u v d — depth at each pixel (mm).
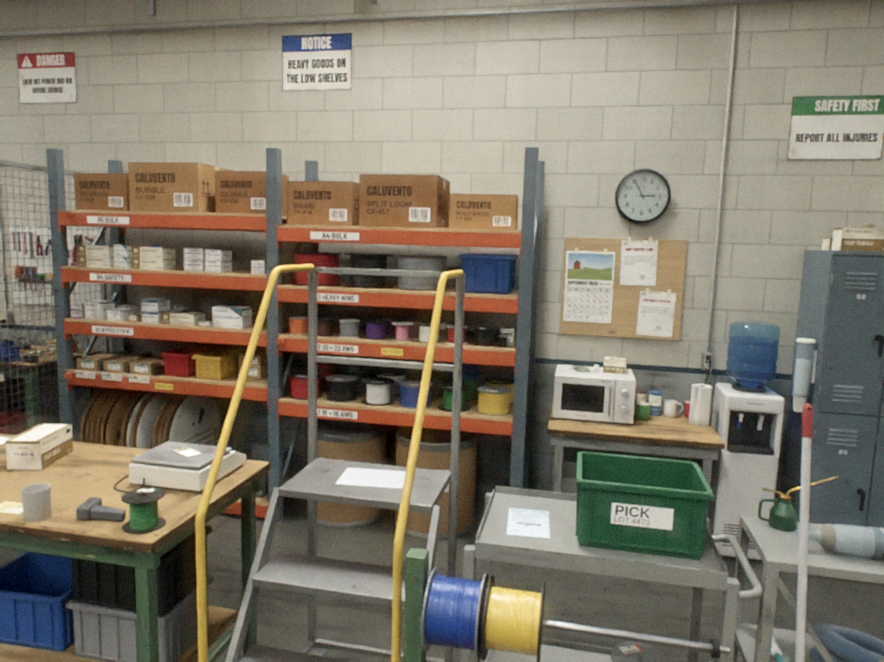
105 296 4770
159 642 2239
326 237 3729
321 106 4306
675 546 1946
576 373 3825
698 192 3882
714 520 3740
